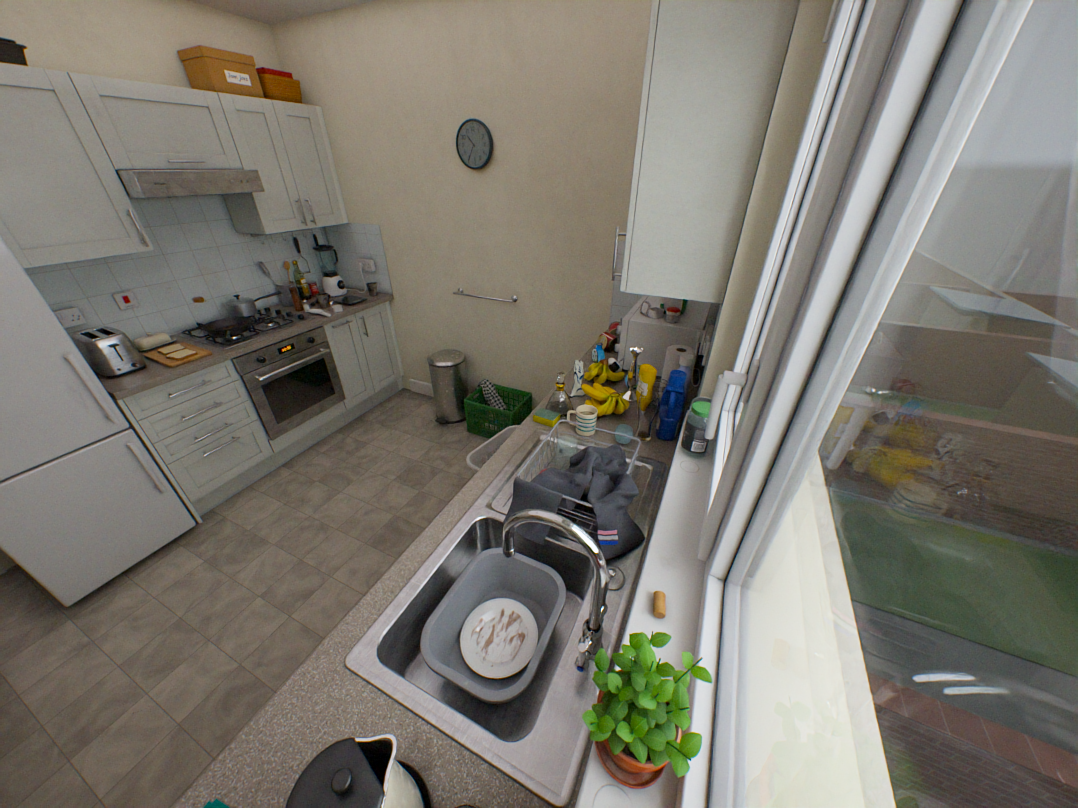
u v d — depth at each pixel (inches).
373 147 102.53
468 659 37.23
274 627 69.24
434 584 39.31
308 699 29.54
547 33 74.51
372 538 85.78
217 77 83.98
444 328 121.81
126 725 57.14
